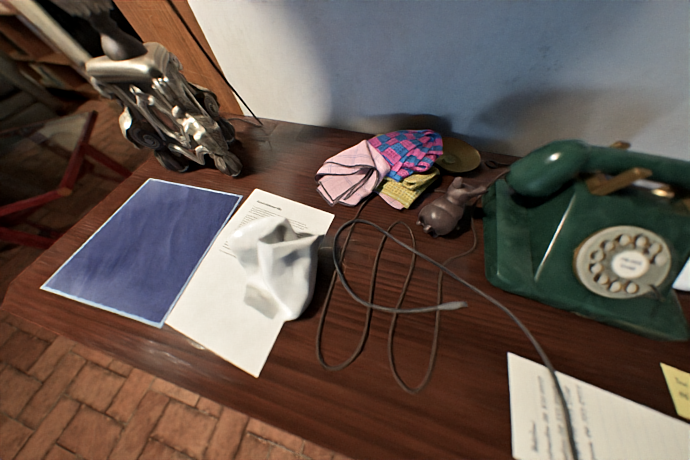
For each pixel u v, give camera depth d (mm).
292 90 380
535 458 160
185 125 249
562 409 175
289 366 198
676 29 197
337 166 317
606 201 184
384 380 190
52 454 683
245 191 324
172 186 332
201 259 259
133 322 222
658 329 183
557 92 271
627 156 163
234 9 287
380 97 346
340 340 209
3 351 853
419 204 303
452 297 230
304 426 174
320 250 265
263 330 215
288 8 270
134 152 1572
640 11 194
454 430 171
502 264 220
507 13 221
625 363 193
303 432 172
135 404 752
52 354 845
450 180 329
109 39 195
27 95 1621
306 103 397
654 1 186
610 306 191
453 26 242
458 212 233
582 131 305
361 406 181
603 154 168
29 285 247
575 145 171
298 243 200
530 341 205
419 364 197
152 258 262
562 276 199
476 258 255
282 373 195
